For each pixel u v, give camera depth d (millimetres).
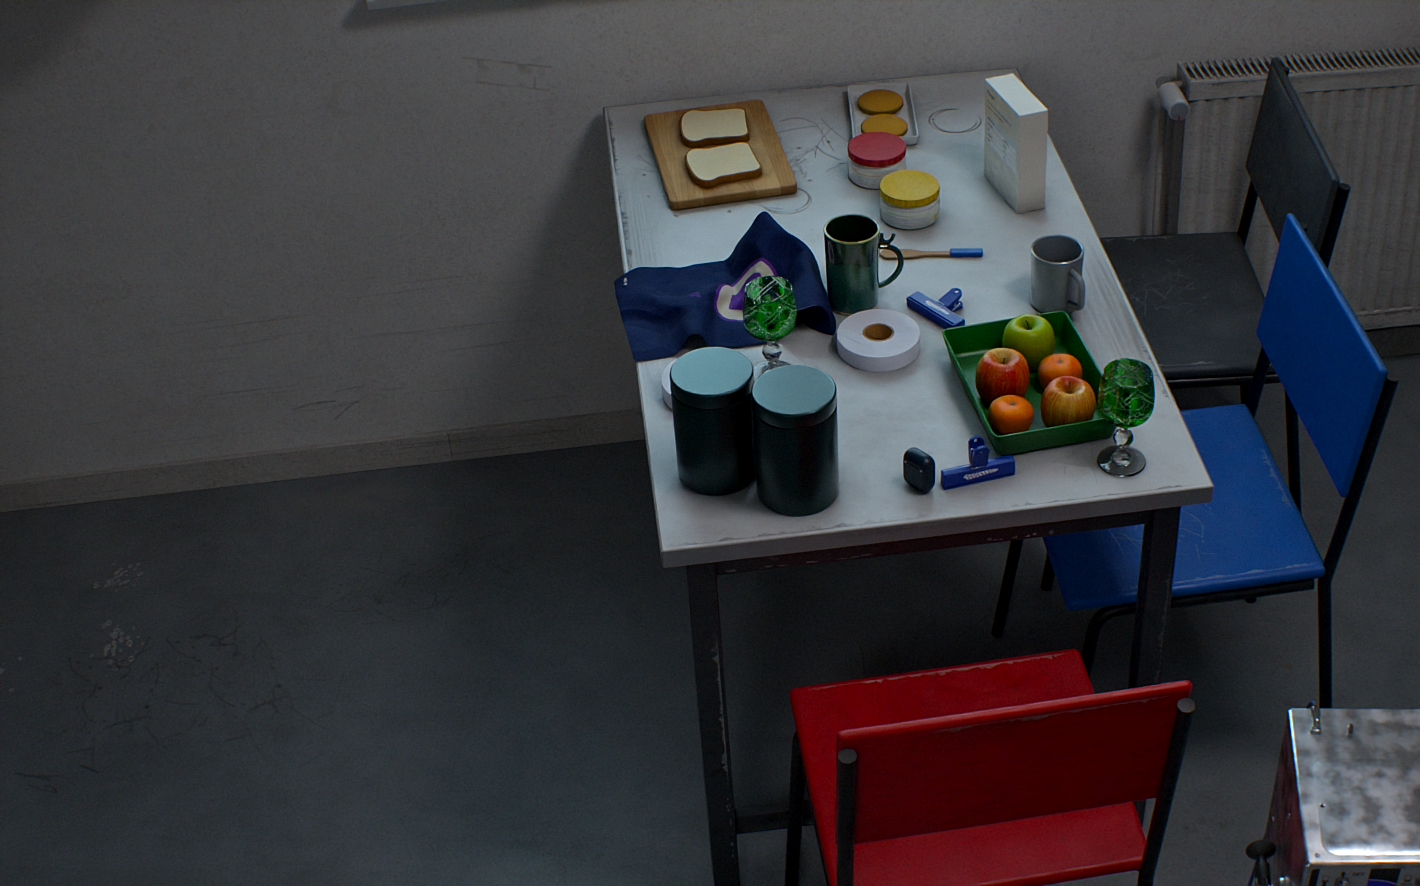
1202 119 3700
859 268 3045
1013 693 2875
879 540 2739
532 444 4097
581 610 3742
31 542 3977
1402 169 3809
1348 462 2918
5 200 3640
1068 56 3706
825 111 3589
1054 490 2760
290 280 3819
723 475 2769
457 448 4083
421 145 3679
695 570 2778
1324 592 3059
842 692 2898
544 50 3592
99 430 3975
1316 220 3284
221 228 3734
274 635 3732
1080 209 3300
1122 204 3915
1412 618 3586
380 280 3842
